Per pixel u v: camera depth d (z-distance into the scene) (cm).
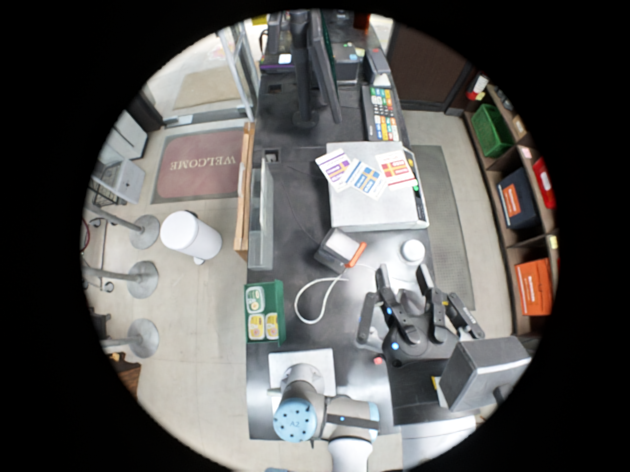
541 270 120.6
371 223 61.3
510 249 150.9
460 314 20.9
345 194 63.5
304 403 39.4
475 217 167.4
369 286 66.1
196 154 181.6
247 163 81.8
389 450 126.9
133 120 160.4
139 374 133.6
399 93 177.3
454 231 164.1
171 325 147.5
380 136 75.2
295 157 77.1
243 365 141.7
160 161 180.7
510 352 9.7
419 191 69.0
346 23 100.3
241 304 151.6
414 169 71.0
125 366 124.0
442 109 190.9
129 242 162.8
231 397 136.2
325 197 73.3
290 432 37.4
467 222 166.4
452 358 11.3
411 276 66.8
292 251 68.8
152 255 160.1
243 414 133.5
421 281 25.5
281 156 77.2
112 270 157.0
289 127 80.4
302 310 64.4
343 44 76.8
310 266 67.6
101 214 118.4
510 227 151.8
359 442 34.8
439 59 139.8
